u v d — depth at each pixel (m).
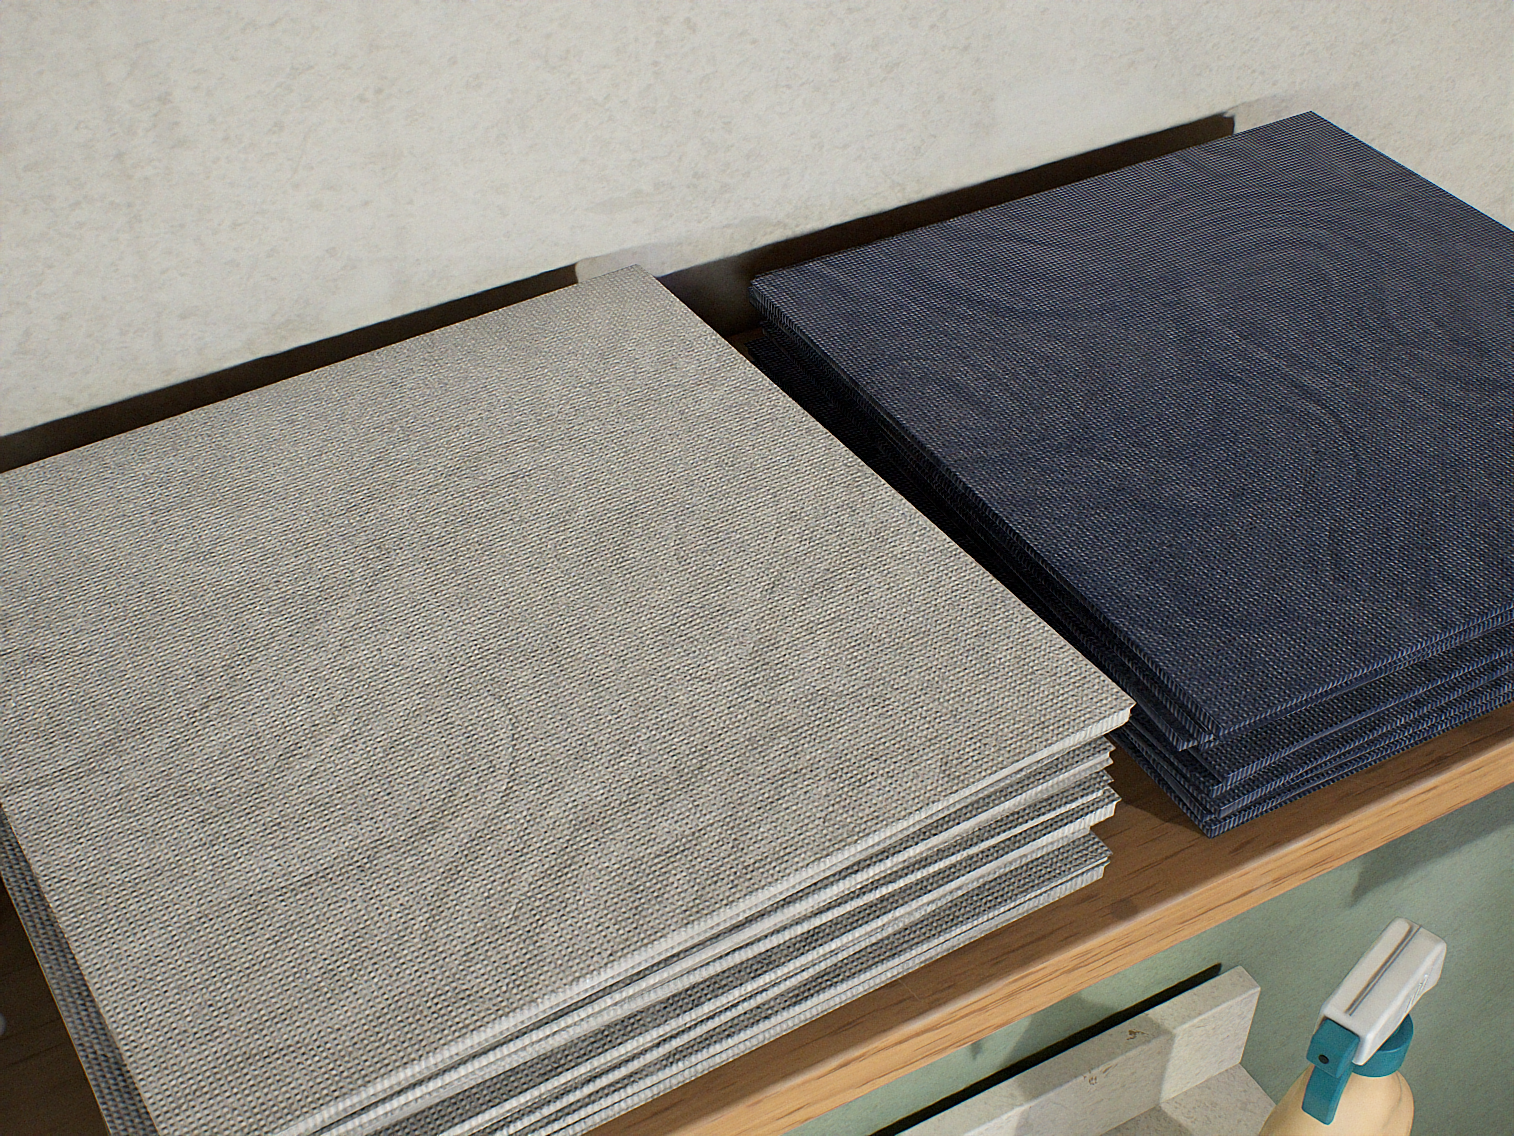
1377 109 0.726
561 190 0.567
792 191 0.610
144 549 0.470
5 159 0.481
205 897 0.388
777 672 0.438
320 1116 0.352
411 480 0.491
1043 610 0.500
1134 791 0.476
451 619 0.451
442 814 0.405
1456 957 1.249
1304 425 0.524
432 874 0.392
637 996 0.394
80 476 0.492
